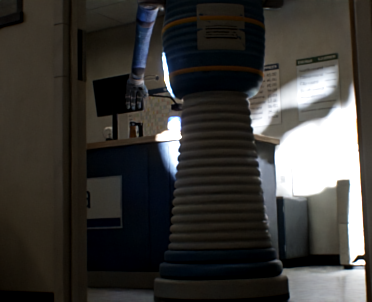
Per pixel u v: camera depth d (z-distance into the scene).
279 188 6.050
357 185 5.394
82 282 2.164
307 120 6.345
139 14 3.467
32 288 2.166
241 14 2.974
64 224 2.118
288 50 6.523
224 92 2.990
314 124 6.303
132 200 4.066
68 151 2.165
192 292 2.748
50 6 2.247
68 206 2.141
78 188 2.189
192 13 2.963
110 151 4.195
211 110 2.966
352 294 3.281
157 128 7.268
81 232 2.181
